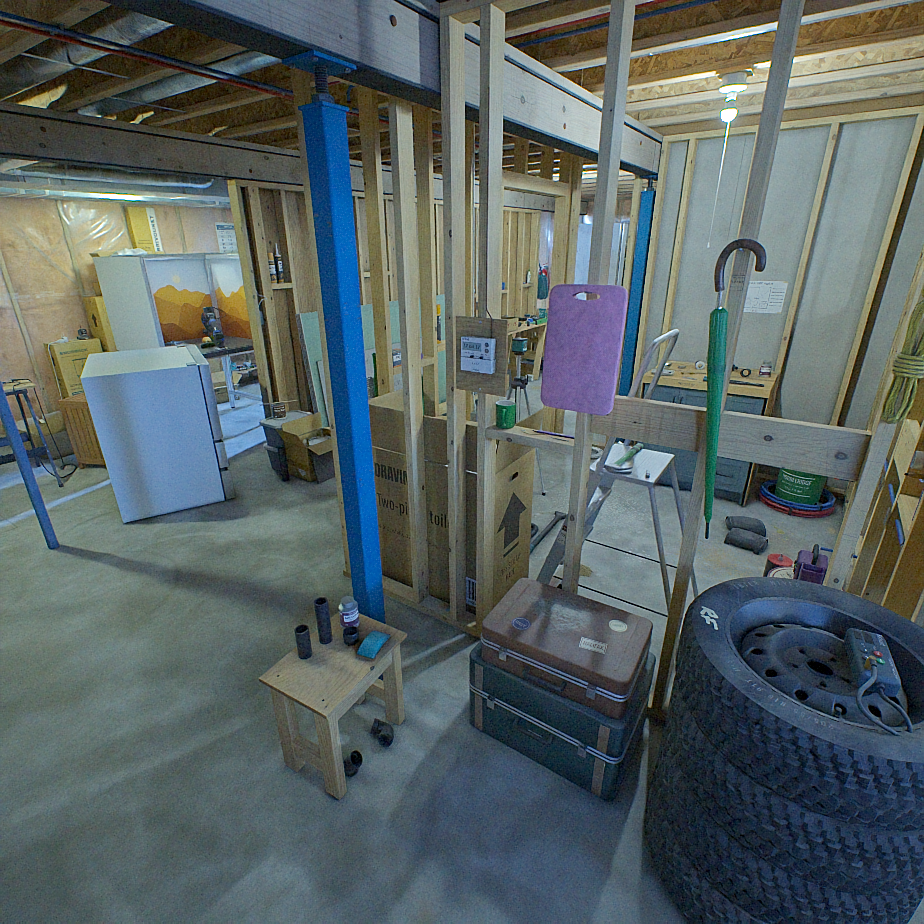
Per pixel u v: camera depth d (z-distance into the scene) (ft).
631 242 13.083
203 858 5.205
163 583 9.504
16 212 16.074
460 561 7.955
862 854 3.471
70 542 10.880
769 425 4.993
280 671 5.664
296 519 11.687
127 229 18.662
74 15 5.467
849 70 7.875
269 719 6.732
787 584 4.855
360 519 6.119
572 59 7.115
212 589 9.319
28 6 5.884
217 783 5.934
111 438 10.873
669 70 7.845
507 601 6.344
